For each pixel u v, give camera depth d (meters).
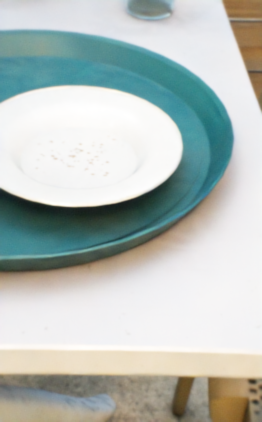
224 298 0.397
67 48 0.654
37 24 0.729
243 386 0.746
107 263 0.417
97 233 0.431
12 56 0.648
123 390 1.340
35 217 0.442
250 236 0.446
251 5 1.843
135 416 1.292
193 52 0.690
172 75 0.608
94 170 0.481
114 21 0.749
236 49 0.700
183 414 1.301
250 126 0.569
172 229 0.448
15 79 0.606
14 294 0.391
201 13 0.781
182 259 0.424
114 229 0.435
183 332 0.373
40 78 0.610
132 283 0.403
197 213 0.464
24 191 0.430
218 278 0.411
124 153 0.502
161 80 0.614
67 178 0.471
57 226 0.435
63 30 0.720
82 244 0.421
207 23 0.756
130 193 0.433
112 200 0.423
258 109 0.594
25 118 0.514
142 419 1.288
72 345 0.362
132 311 0.384
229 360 0.368
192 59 0.676
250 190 0.490
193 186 0.484
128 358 0.366
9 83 0.599
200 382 1.365
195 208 0.469
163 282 0.405
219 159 0.494
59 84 0.603
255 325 0.380
